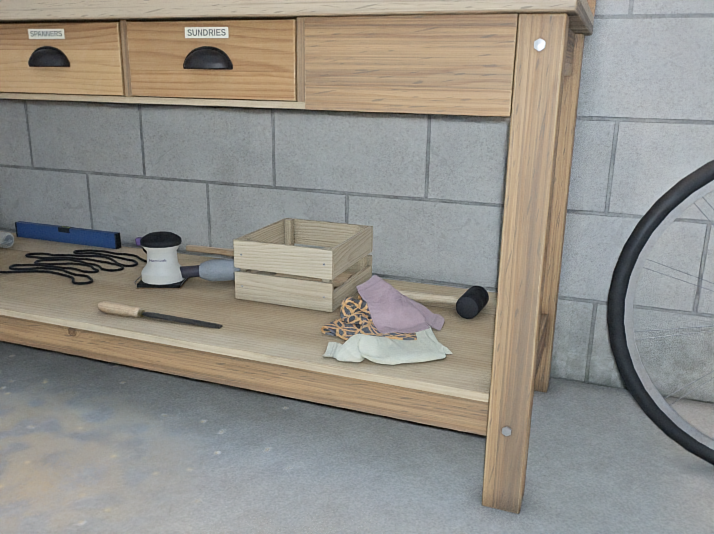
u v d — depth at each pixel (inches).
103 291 66.49
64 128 83.76
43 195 87.81
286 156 73.83
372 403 50.17
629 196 62.30
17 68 53.56
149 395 64.48
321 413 61.55
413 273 72.01
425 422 48.97
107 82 50.84
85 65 51.16
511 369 45.13
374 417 60.97
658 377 65.61
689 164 59.84
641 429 59.57
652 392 53.49
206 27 46.72
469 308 59.93
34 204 88.77
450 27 40.92
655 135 60.22
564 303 67.04
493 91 40.98
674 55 58.11
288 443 56.50
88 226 86.44
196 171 78.48
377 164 70.31
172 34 47.83
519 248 42.84
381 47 42.74
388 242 72.13
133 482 50.86
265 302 63.64
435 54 41.65
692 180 48.61
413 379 48.35
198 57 46.52
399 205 70.60
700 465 54.17
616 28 59.17
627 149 61.33
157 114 78.38
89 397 63.91
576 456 55.20
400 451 55.55
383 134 69.24
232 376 54.23
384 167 70.12
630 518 47.55
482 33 40.35
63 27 50.99
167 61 48.53
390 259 72.55
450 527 46.33
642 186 61.68
